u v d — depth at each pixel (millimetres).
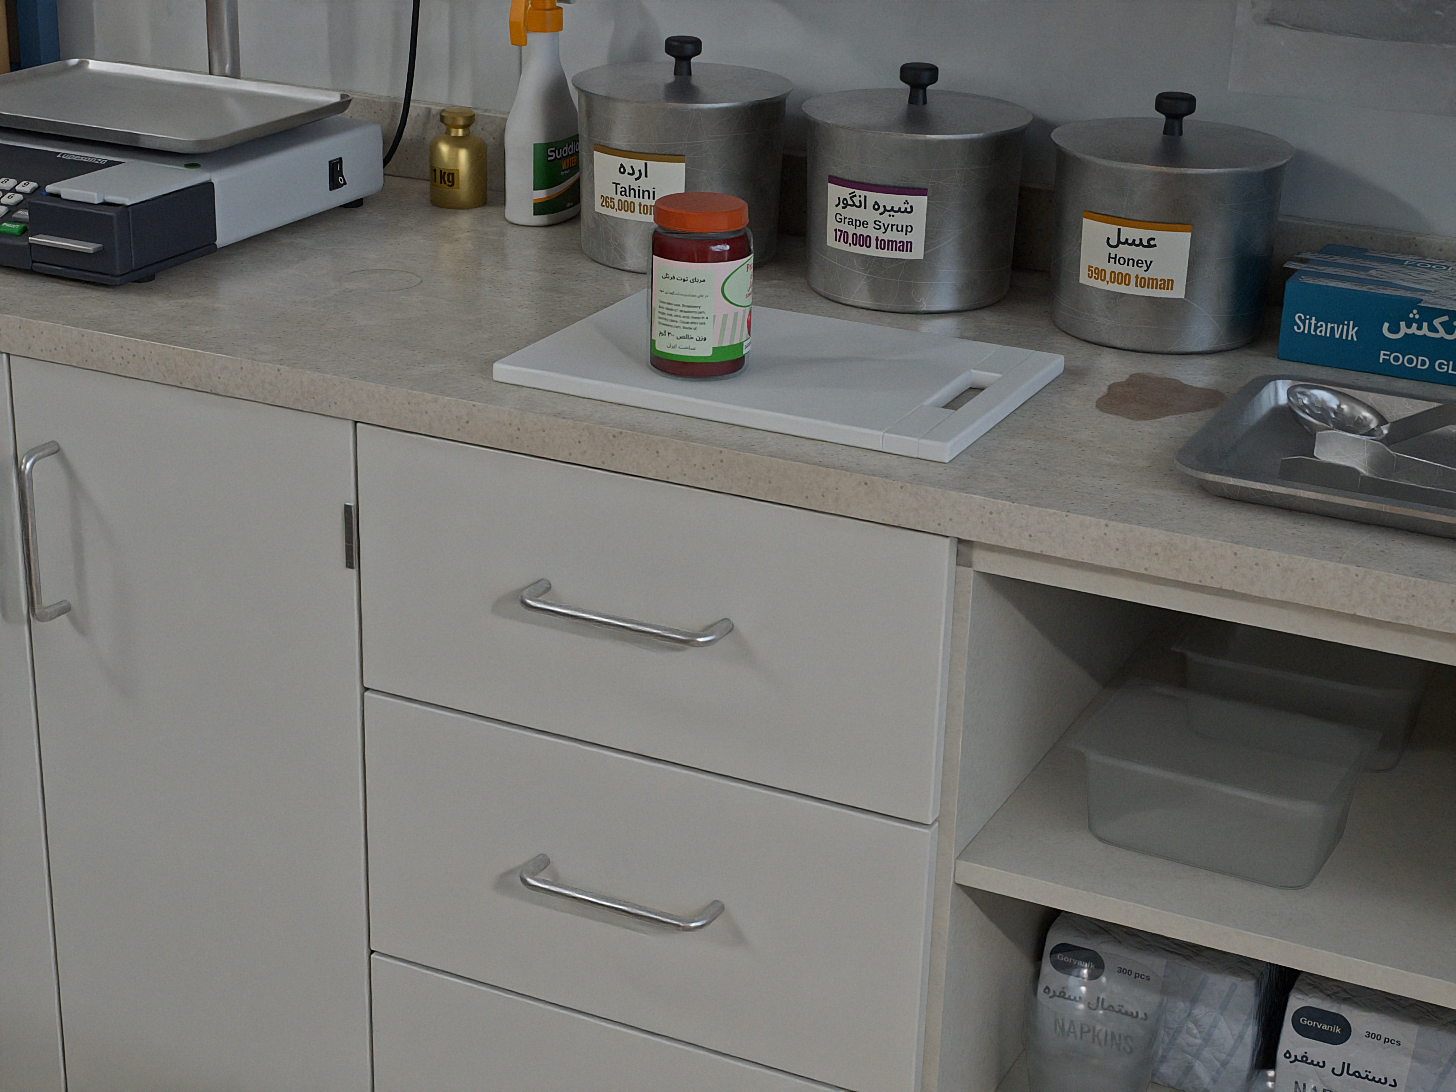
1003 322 1915
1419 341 1794
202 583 1865
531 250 2075
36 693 1979
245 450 1806
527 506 1712
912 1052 1716
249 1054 2002
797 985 1741
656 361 1713
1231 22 1947
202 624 1878
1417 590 1446
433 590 1771
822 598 1632
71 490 1893
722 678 1687
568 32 2205
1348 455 1600
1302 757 1839
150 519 1867
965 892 1713
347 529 1784
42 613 1902
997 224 1928
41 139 2083
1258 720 1897
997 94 2050
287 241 2079
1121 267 1829
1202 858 1688
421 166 2293
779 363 1751
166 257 1950
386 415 1731
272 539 1821
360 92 2316
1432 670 1994
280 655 1853
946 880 1681
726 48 2143
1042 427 1681
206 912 1973
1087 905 1644
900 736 1639
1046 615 1767
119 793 1973
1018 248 2062
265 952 1958
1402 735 1879
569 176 2156
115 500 1876
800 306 1940
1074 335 1878
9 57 2491
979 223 1913
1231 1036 1839
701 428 1658
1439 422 1622
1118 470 1604
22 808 2027
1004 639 1687
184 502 1847
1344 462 1603
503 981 1859
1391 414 1698
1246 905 1630
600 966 1813
